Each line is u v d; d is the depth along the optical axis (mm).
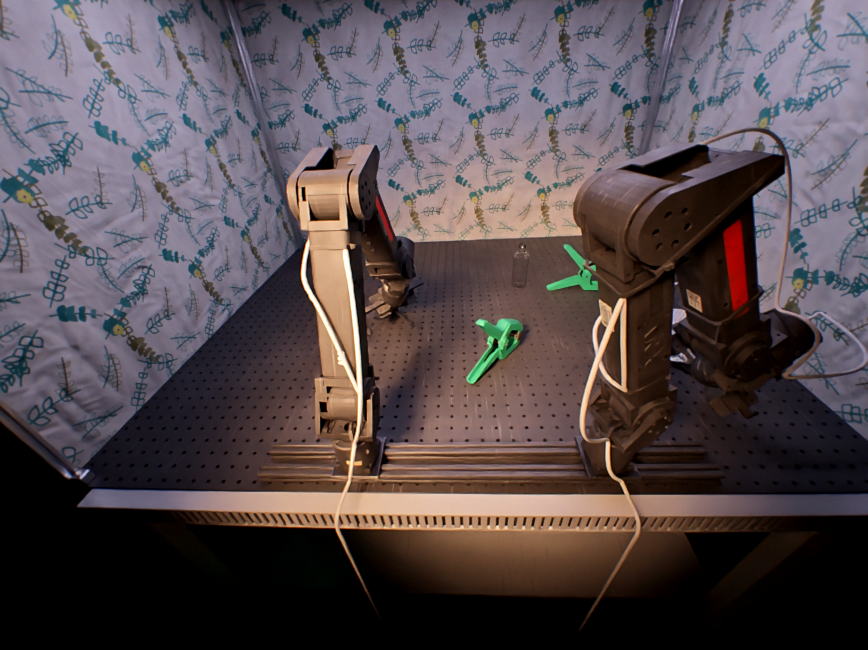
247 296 1016
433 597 1045
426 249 1256
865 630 909
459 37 969
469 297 944
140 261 672
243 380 714
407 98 1059
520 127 1091
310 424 605
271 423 612
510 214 1251
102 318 596
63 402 532
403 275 653
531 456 517
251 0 939
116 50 627
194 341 807
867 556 1050
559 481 482
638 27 938
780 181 642
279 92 1063
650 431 408
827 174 557
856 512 430
